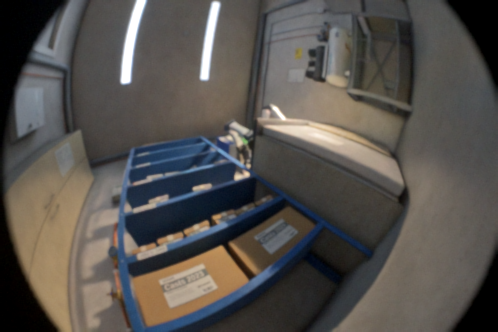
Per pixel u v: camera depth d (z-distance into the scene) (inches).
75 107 29.77
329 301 16.54
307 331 11.38
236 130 43.56
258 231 21.31
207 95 86.28
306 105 72.15
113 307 8.33
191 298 10.48
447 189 4.07
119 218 16.19
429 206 6.32
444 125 5.54
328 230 24.20
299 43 61.16
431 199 6.35
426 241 4.61
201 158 44.81
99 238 19.25
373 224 16.96
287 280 22.78
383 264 9.90
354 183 19.09
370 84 41.72
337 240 22.77
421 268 3.50
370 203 17.25
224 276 14.04
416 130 17.07
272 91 87.80
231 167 42.02
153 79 58.79
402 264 6.24
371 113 46.79
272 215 28.69
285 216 24.49
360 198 18.56
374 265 12.13
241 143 51.64
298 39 60.43
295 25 57.25
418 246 5.39
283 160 29.98
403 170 20.94
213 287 12.41
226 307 10.54
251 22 73.66
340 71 40.85
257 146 35.51
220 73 83.98
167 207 22.77
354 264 19.85
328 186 22.97
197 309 9.49
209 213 30.39
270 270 14.76
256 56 84.38
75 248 12.25
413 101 22.01
